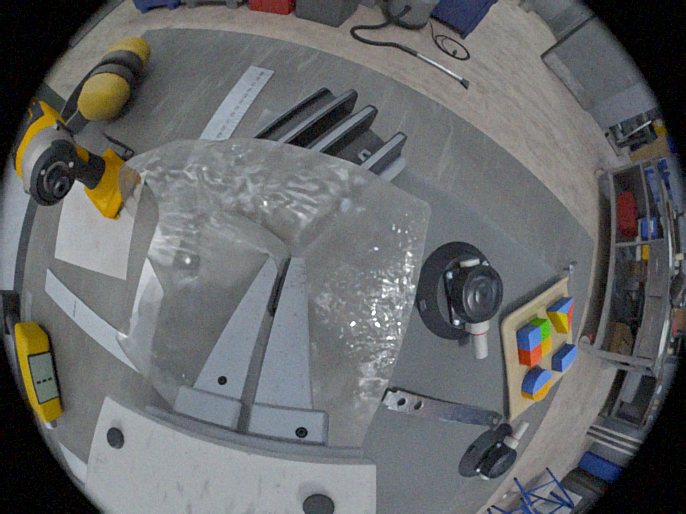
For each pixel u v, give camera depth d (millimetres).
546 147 1490
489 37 1512
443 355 262
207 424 58
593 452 1571
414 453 251
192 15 1050
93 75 126
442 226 268
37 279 168
